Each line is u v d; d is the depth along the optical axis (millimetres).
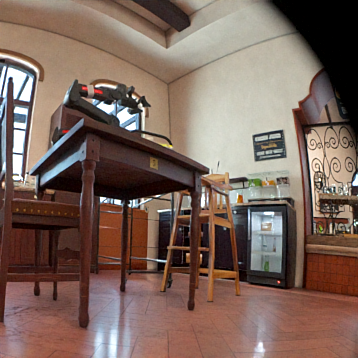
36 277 1143
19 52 3183
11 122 1014
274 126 2917
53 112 3628
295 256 2749
